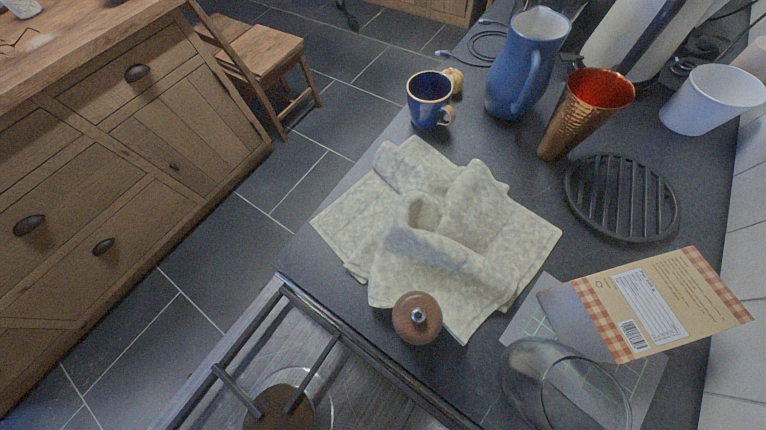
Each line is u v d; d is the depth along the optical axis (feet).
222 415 1.218
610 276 0.962
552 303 1.111
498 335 1.172
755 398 0.857
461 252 1.172
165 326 4.201
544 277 1.262
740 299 1.062
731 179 1.423
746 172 1.351
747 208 1.243
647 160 1.519
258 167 5.561
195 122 3.996
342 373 1.259
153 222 4.187
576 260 1.293
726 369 0.980
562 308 1.052
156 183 3.945
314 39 7.598
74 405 3.777
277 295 1.327
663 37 1.432
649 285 0.937
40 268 3.251
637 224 1.351
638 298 0.920
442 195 1.412
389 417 1.166
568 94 1.179
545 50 1.294
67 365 4.039
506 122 1.734
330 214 1.506
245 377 1.283
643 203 1.355
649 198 1.350
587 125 1.213
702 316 0.880
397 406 1.183
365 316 1.253
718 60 1.800
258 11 8.632
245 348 1.343
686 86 1.465
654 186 1.440
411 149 1.675
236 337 1.334
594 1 1.725
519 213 1.416
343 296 1.304
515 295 1.229
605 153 1.495
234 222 4.989
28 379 3.849
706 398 0.988
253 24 8.273
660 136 1.589
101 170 3.311
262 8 8.703
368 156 1.694
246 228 4.909
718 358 1.025
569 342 1.059
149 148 3.646
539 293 1.192
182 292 4.443
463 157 1.632
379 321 1.238
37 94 2.581
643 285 0.939
